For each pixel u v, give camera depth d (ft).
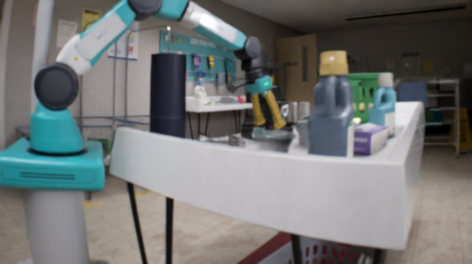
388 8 17.017
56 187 1.937
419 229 5.203
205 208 1.902
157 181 2.224
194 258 4.880
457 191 6.856
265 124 3.969
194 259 4.842
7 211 5.506
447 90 16.886
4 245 4.063
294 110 4.903
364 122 4.880
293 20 21.047
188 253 5.064
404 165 1.324
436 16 18.275
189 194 2.012
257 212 1.681
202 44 15.060
